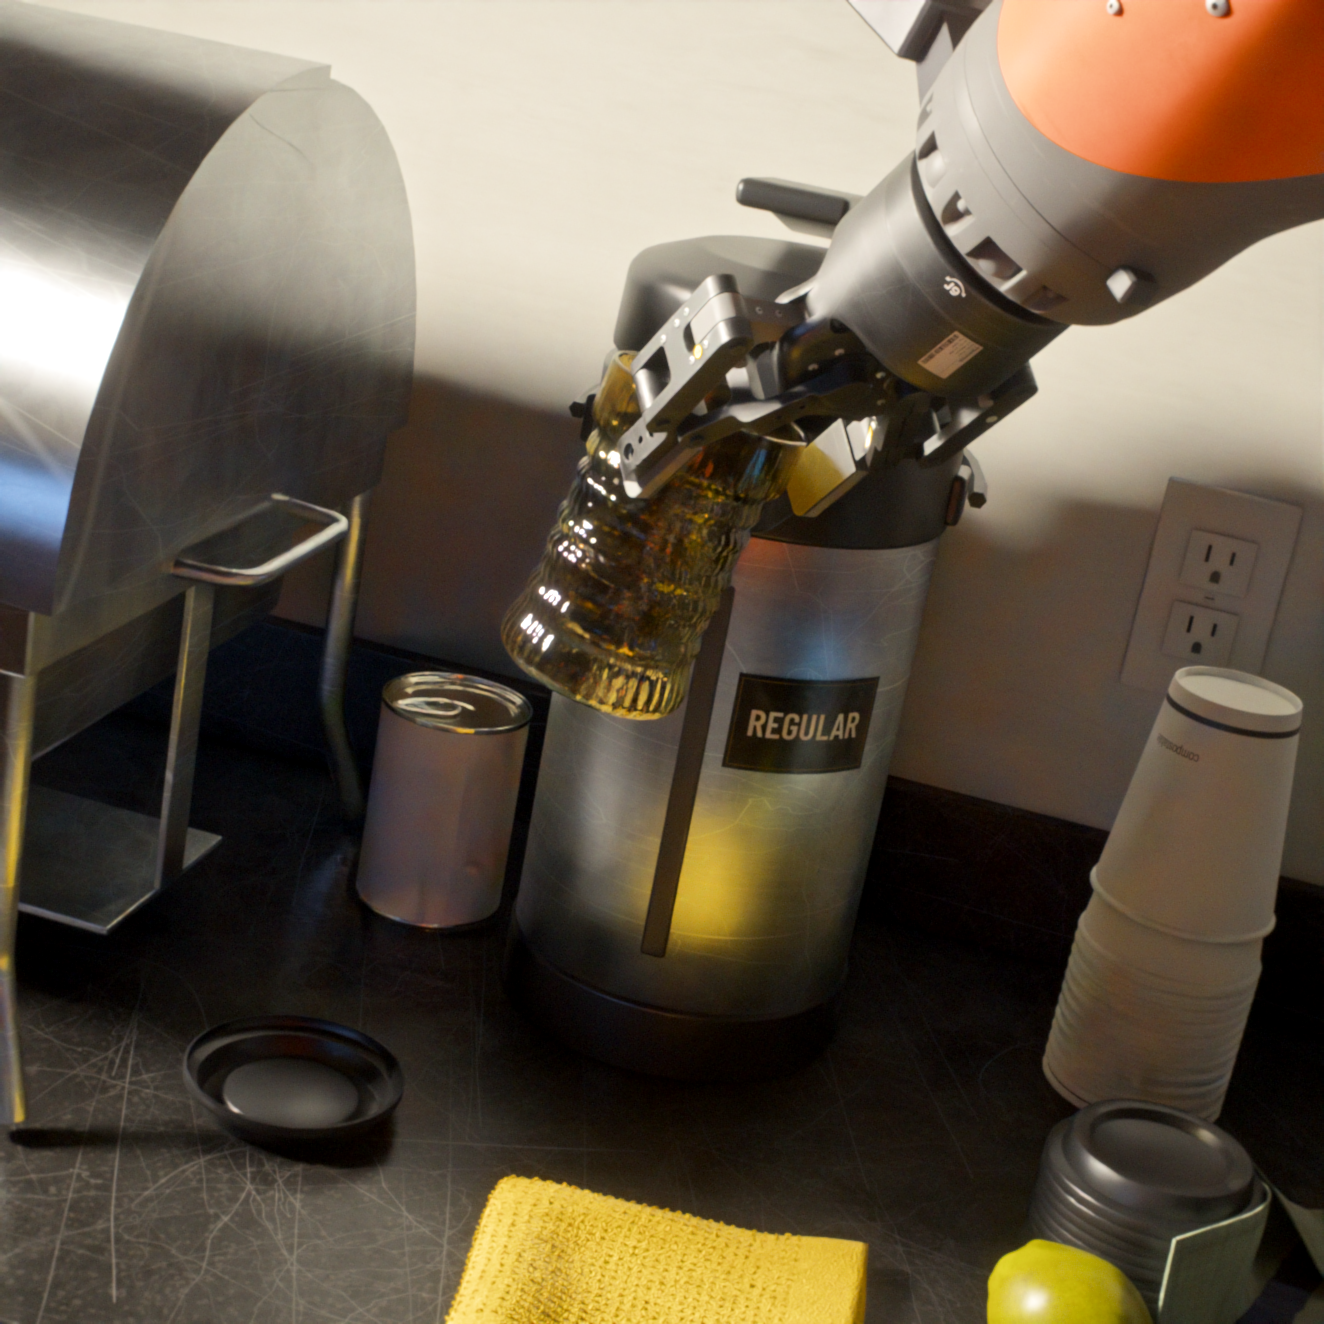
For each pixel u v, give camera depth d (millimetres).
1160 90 602
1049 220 653
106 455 851
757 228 1197
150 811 1235
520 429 1259
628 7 1182
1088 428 1183
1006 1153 1053
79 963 1065
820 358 749
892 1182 1011
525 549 1278
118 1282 846
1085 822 1242
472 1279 854
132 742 1318
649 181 1204
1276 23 570
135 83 905
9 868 895
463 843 1145
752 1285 899
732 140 1187
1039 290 682
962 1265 958
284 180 947
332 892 1182
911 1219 985
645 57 1187
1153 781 1068
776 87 1175
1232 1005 1085
